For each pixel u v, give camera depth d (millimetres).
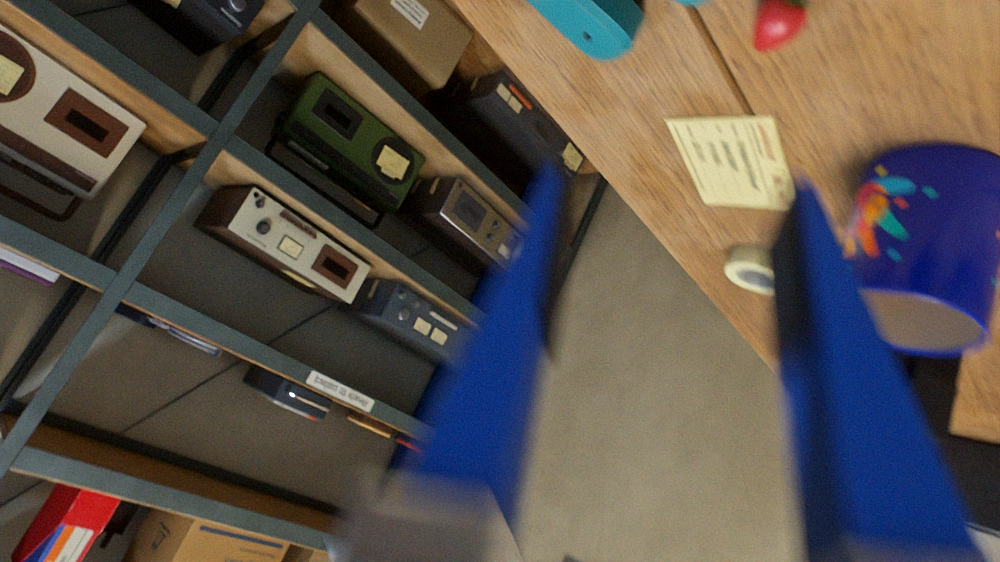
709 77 377
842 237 470
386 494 80
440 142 1617
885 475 77
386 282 1734
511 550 87
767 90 366
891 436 80
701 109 406
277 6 1343
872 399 83
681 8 339
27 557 1191
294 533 1421
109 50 1103
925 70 310
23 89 1124
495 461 84
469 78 1924
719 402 1438
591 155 513
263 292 1719
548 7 335
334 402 1896
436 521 77
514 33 415
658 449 1477
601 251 1951
